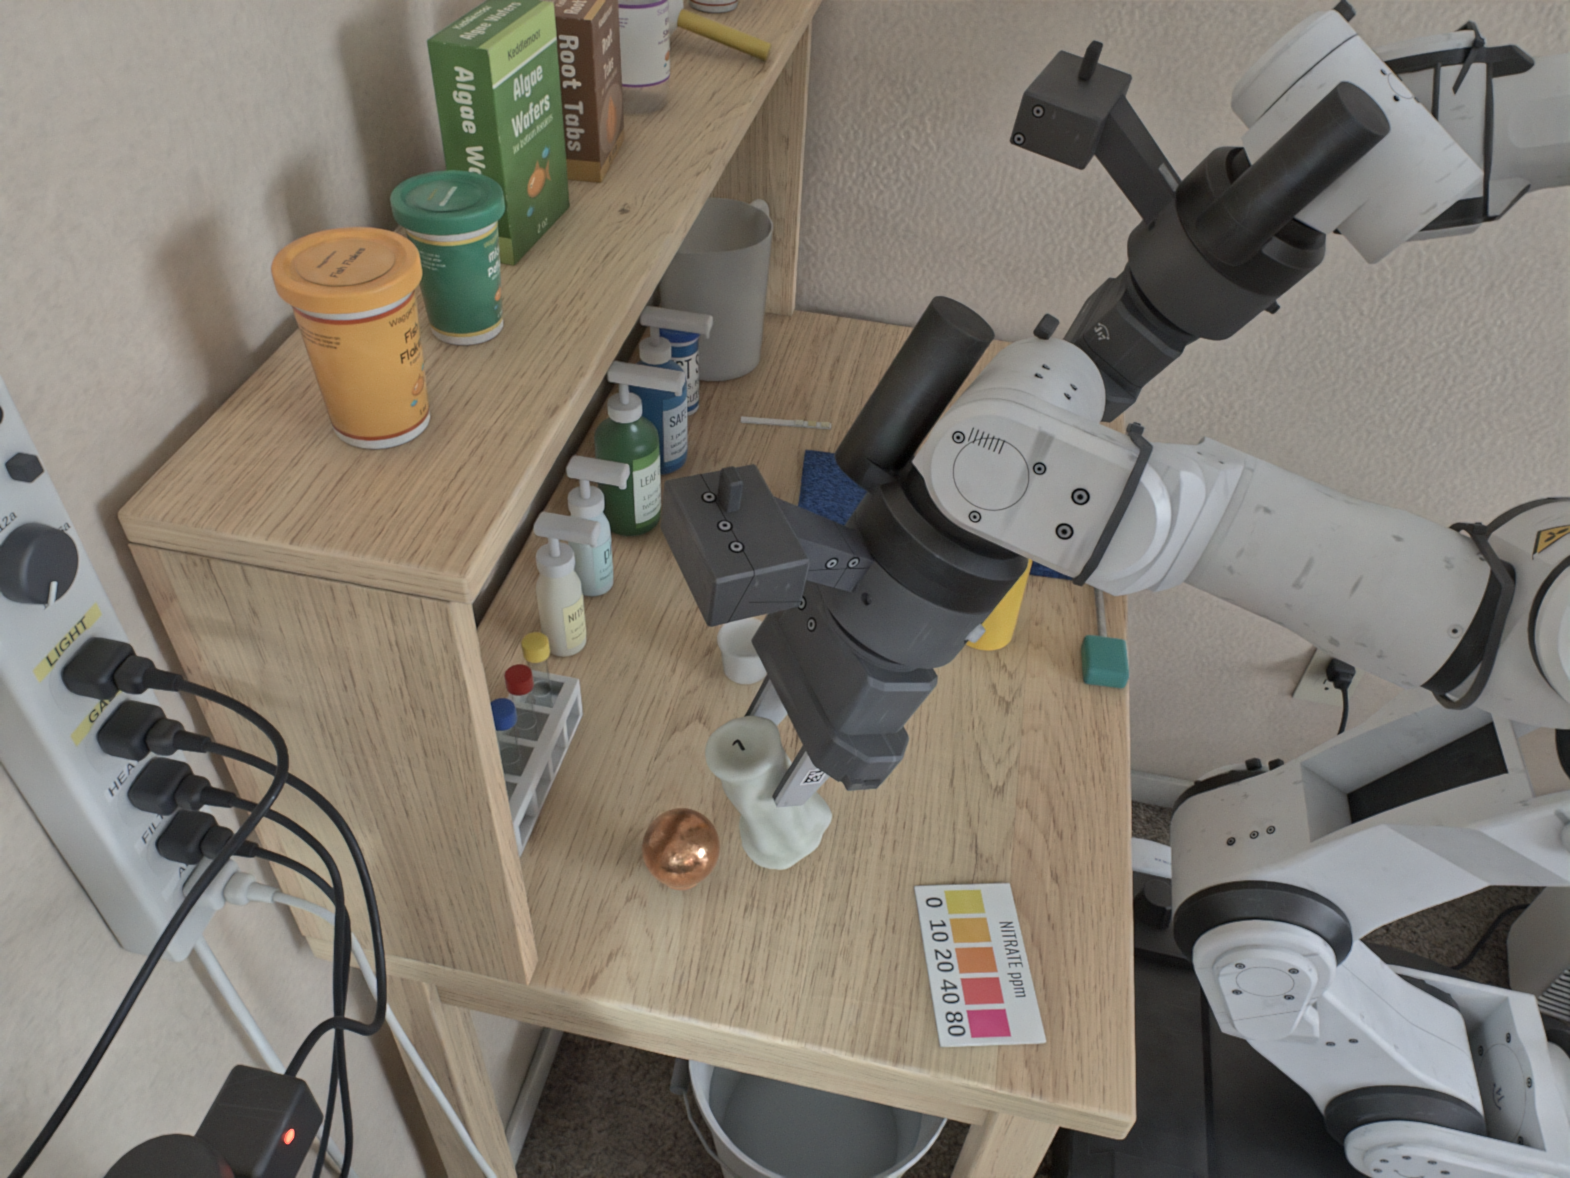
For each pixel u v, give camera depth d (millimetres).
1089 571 511
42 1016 530
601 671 912
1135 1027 1319
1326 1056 1121
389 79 685
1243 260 624
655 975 730
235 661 555
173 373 542
